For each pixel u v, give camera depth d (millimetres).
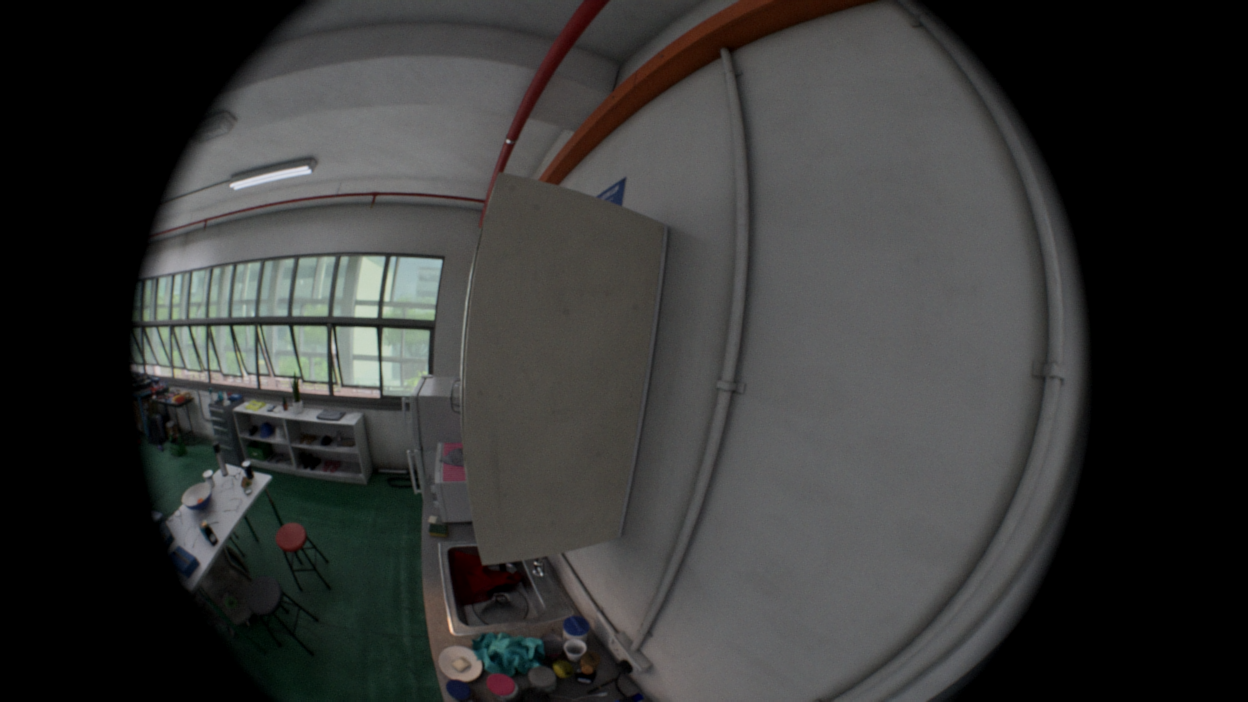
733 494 340
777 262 296
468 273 2696
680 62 332
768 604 242
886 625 81
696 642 324
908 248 139
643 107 542
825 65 118
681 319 451
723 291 376
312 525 1055
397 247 2176
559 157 926
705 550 364
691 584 373
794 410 277
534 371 397
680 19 330
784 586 233
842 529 193
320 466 1753
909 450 144
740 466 337
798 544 238
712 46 252
